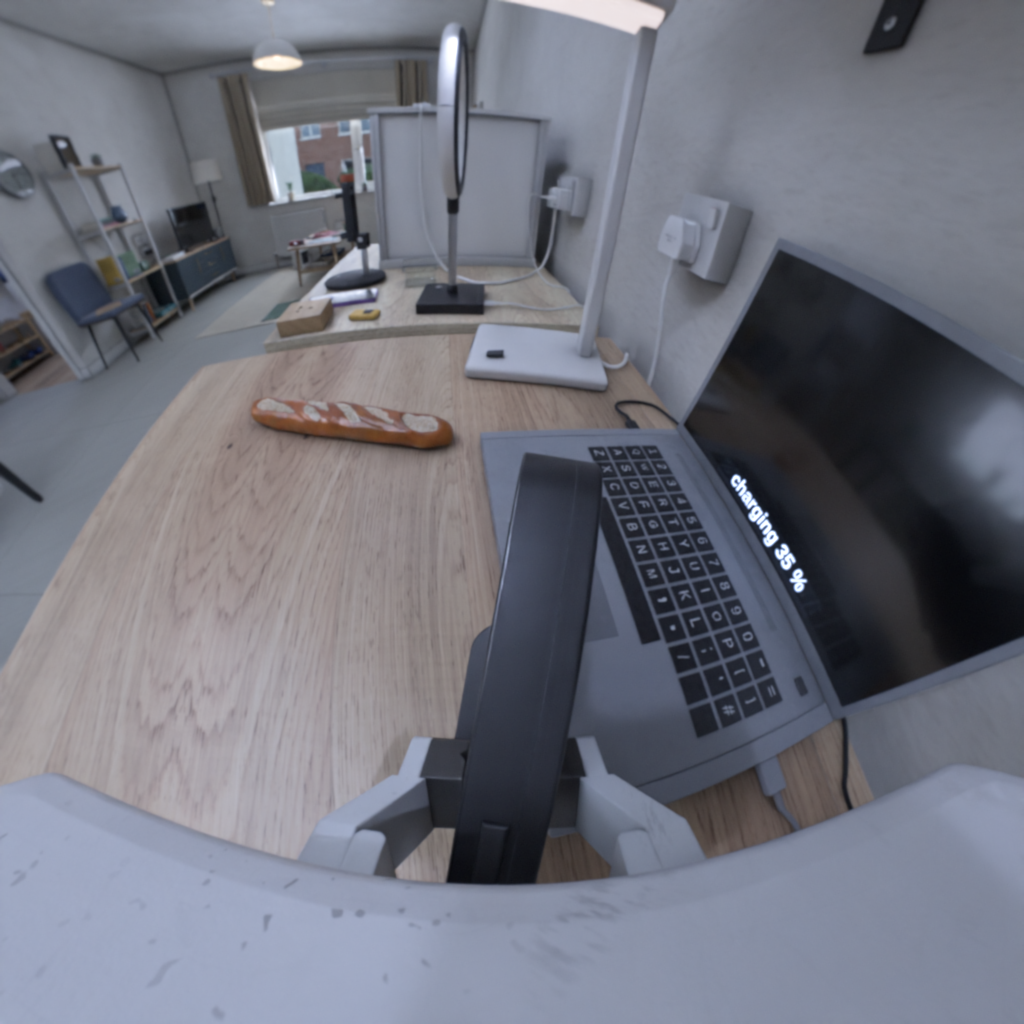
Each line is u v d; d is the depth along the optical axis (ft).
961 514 0.377
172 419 1.150
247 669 0.621
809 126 0.540
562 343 1.575
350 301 1.941
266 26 4.548
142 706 0.508
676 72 0.885
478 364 1.374
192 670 0.589
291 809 0.463
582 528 0.230
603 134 1.570
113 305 5.499
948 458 0.397
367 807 0.170
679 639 0.715
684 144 1.005
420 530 0.911
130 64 4.331
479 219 2.428
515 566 0.222
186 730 0.506
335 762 0.538
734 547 0.898
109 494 0.863
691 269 1.072
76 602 0.610
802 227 0.681
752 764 0.535
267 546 0.828
